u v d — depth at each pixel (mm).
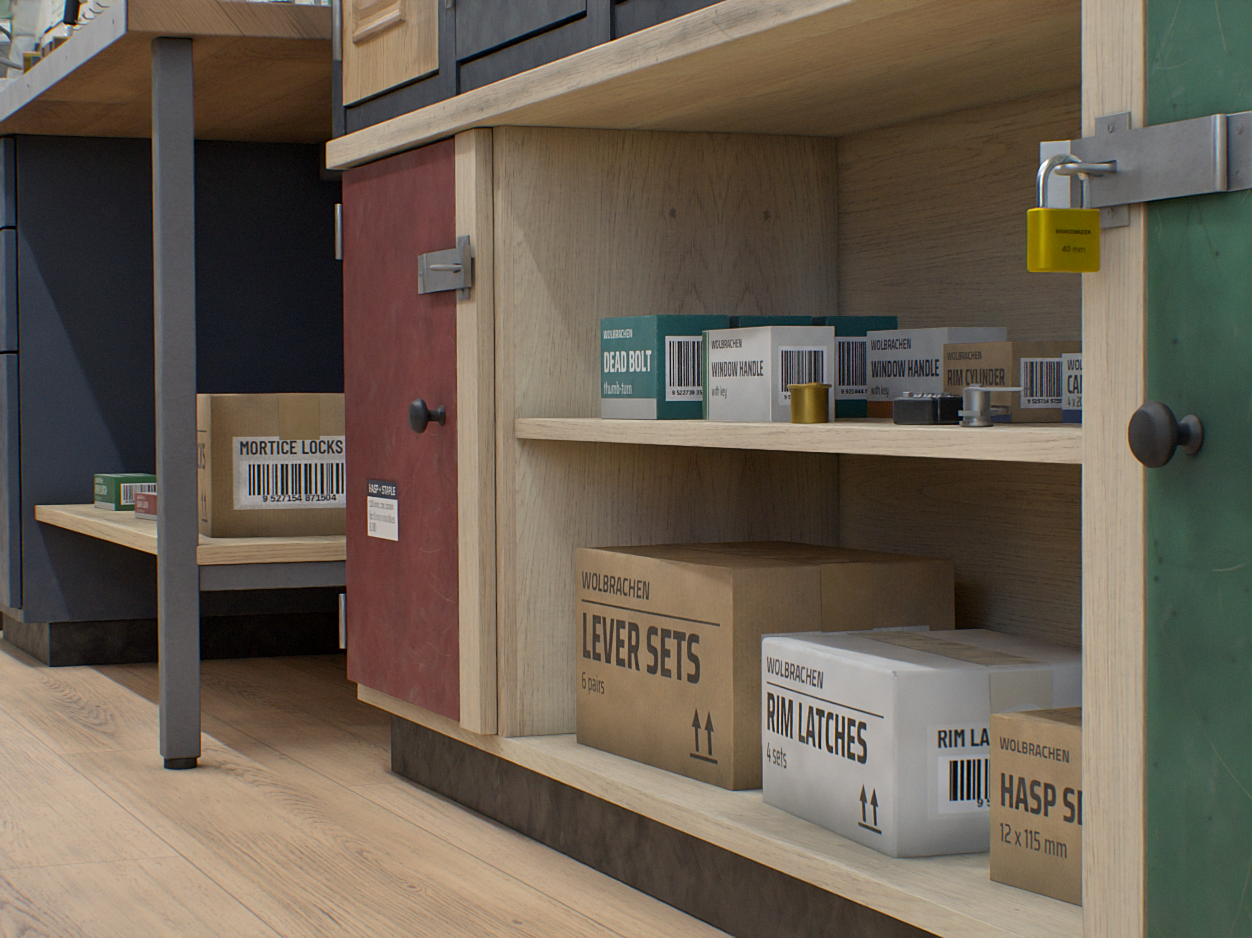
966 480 2229
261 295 3974
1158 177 1291
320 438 2982
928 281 2287
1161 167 1288
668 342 2138
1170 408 1297
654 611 2136
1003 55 1854
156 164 2801
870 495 2400
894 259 2347
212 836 2392
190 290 2804
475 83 2323
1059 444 1453
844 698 1799
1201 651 1275
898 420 1778
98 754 2938
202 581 2823
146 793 2650
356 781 2723
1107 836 1359
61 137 3850
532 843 2344
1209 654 1269
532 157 2332
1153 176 1295
